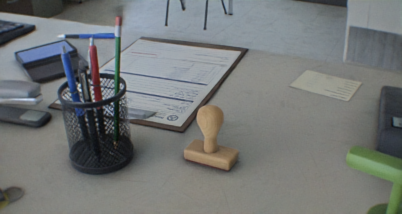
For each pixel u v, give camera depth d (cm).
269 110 68.9
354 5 298.6
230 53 86.9
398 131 51.6
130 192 53.2
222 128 64.9
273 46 350.4
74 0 468.6
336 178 54.2
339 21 399.6
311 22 397.8
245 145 61.1
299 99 71.7
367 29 300.9
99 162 55.4
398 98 63.7
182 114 67.9
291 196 51.8
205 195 52.5
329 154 58.6
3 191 53.5
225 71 80.3
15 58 88.7
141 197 52.4
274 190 52.8
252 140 62.0
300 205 50.4
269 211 49.7
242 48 89.6
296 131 63.6
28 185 54.6
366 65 312.2
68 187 54.2
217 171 56.3
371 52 306.3
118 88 56.7
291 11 425.8
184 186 54.0
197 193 52.8
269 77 78.8
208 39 366.5
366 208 49.3
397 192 27.5
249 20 404.9
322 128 64.1
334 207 49.8
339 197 51.2
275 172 55.8
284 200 51.2
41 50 89.3
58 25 107.0
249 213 49.6
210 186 53.8
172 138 63.0
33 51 89.0
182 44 92.3
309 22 397.8
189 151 57.4
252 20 404.7
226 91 74.7
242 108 69.7
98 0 478.3
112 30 102.1
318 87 74.9
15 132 65.4
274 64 83.4
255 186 53.6
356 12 299.9
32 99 65.1
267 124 65.5
